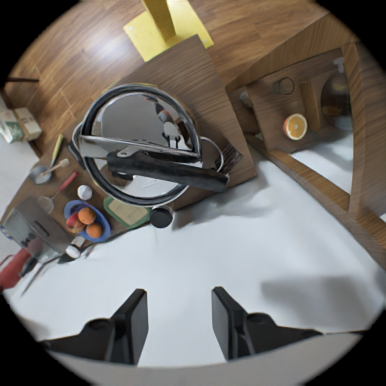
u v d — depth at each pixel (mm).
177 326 210
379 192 141
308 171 295
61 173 439
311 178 275
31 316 358
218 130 383
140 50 859
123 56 880
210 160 424
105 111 217
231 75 968
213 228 376
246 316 54
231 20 763
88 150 237
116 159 194
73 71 891
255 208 362
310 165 381
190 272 297
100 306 307
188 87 331
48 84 910
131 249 464
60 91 957
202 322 201
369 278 130
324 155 381
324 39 93
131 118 220
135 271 369
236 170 439
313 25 92
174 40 834
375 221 142
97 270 447
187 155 246
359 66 78
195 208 491
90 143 231
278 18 725
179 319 220
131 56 885
